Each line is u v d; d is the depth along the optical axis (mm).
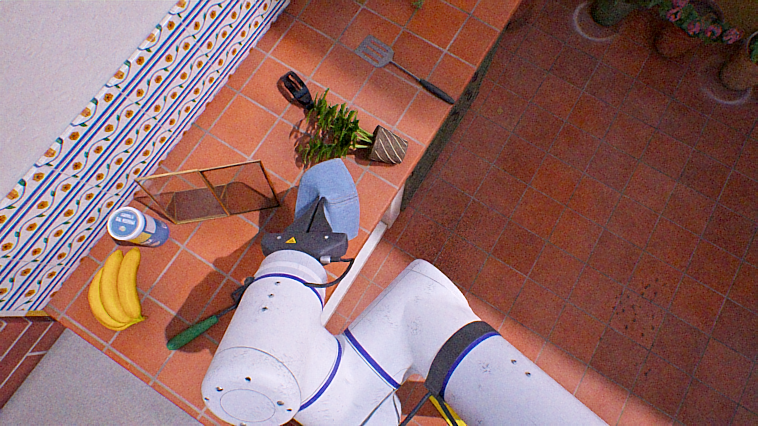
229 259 1031
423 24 1191
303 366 427
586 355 1821
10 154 744
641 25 2211
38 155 791
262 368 388
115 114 877
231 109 1125
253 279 505
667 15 1836
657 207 1979
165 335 988
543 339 1835
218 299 1008
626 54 2170
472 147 2045
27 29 662
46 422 1035
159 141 1037
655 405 1776
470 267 1907
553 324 1851
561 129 2070
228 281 1018
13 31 647
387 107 1130
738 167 2028
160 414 1040
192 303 1005
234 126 1114
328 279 1020
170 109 1010
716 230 1955
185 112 1063
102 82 826
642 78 2138
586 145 2051
